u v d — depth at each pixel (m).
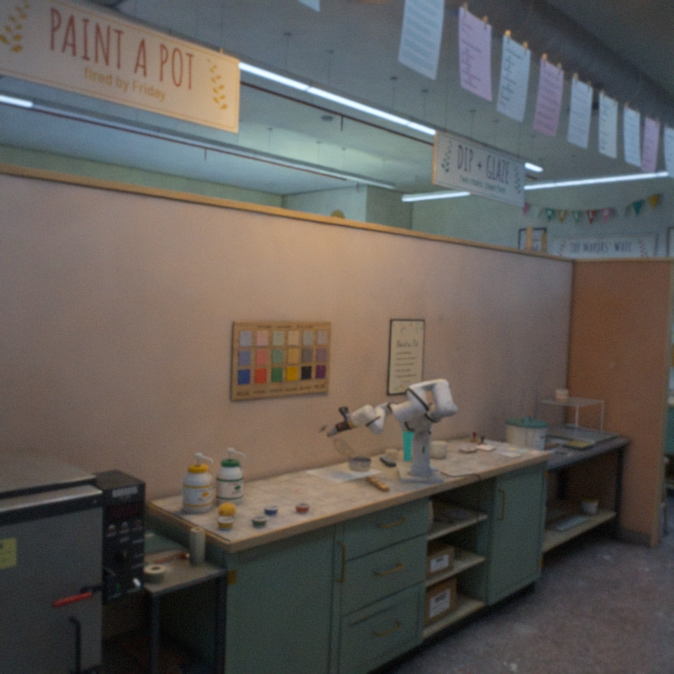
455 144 4.222
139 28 2.651
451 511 3.684
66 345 2.481
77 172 9.497
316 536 2.675
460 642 3.475
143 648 2.497
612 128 3.441
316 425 3.441
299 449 3.367
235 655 2.417
